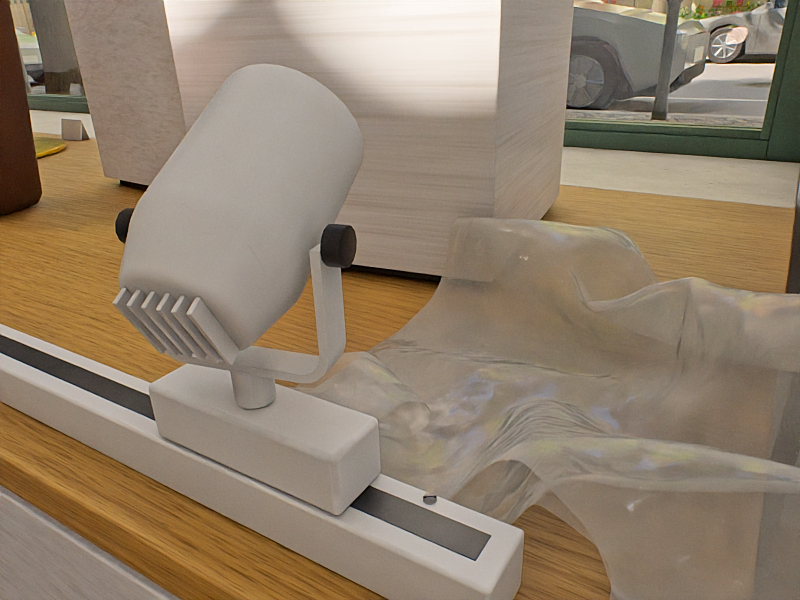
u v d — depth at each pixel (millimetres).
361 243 543
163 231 201
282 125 227
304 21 484
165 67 757
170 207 203
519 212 566
